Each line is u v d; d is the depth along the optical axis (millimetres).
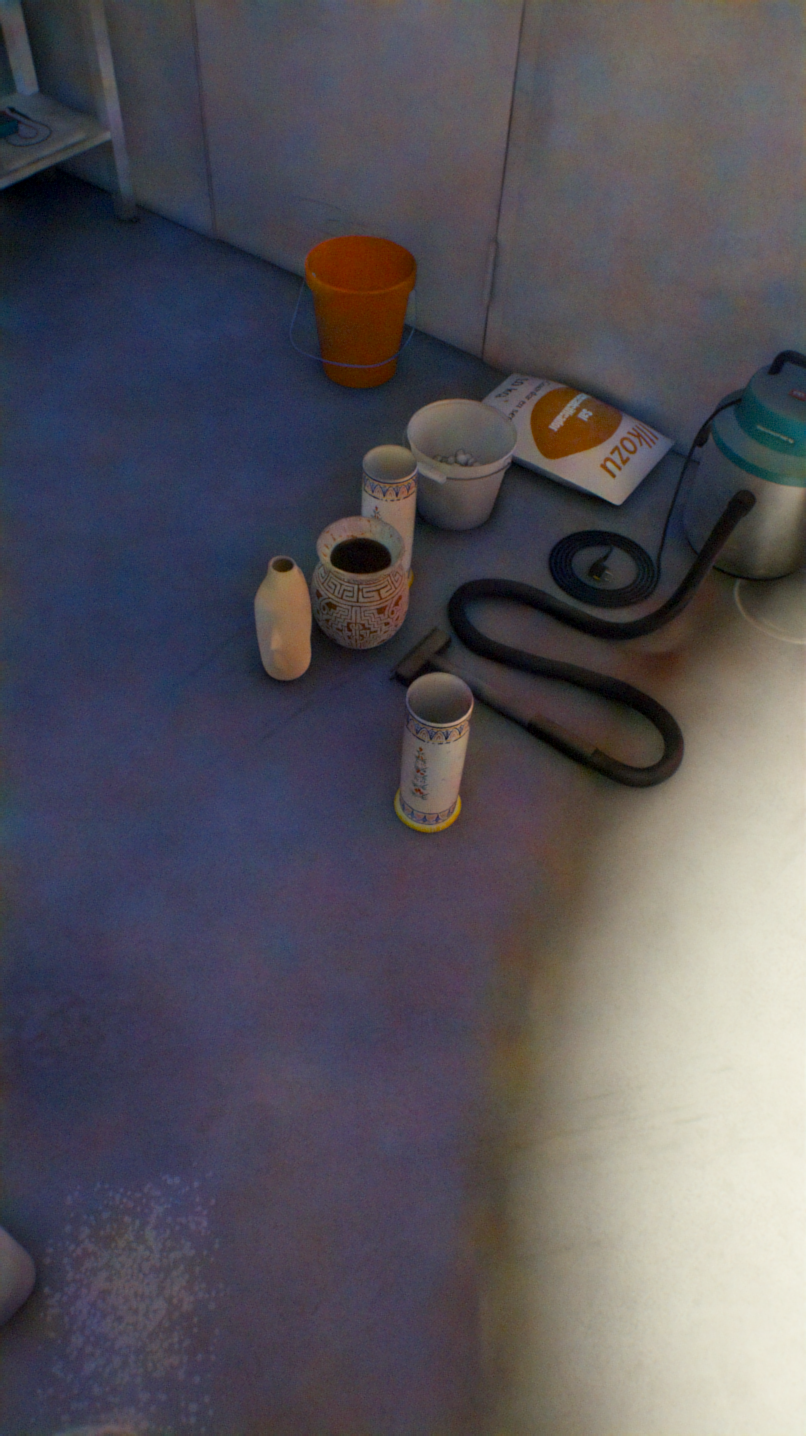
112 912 1673
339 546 1948
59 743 1872
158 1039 1549
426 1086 1523
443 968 1637
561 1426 1274
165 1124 1475
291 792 1829
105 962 1620
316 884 1719
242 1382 1289
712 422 2068
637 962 1657
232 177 2787
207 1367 1297
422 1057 1549
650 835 1805
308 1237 1393
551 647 2065
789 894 1745
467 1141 1478
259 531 2236
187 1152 1453
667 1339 1337
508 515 2301
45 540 2192
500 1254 1390
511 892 1725
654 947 1675
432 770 1649
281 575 1791
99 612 2072
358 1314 1340
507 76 2143
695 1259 1396
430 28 2180
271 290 2825
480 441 2275
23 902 1677
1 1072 1509
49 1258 1364
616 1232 1412
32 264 2857
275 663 1904
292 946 1650
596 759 1859
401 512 1962
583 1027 1588
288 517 2267
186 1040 1550
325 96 2445
